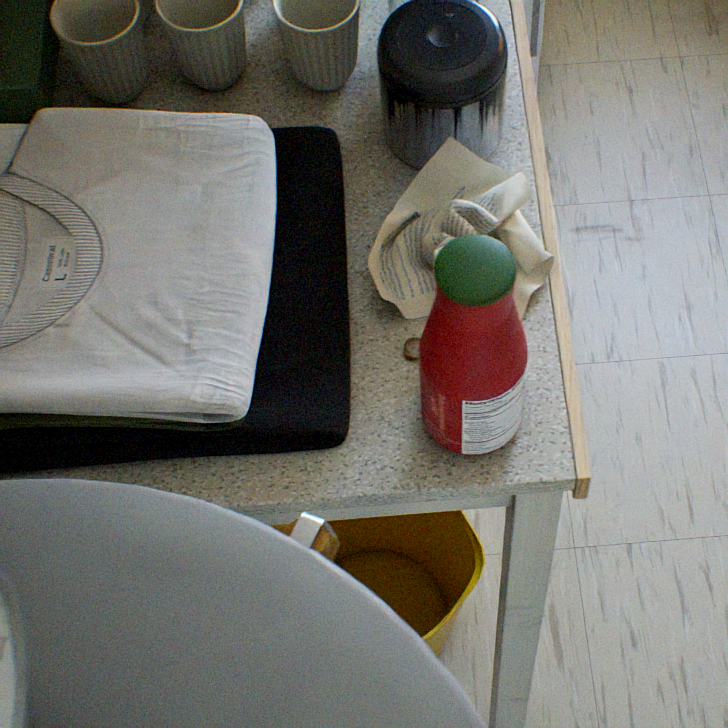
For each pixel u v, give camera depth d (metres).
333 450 1.059
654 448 2.063
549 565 1.236
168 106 1.219
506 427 1.031
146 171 1.099
